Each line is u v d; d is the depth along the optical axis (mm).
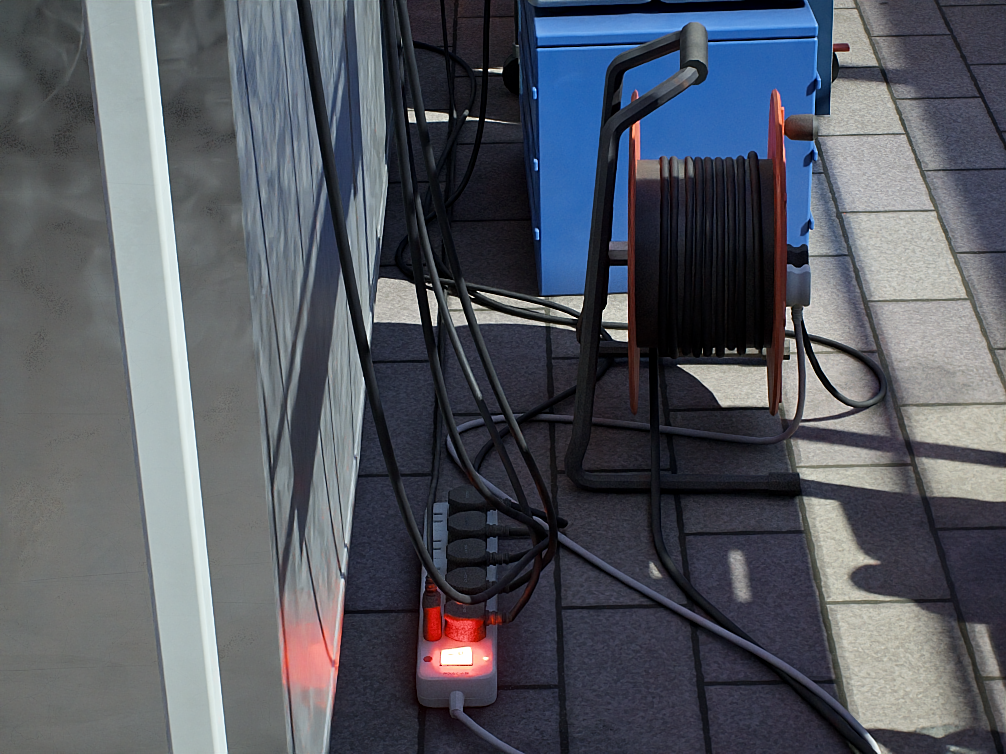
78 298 1231
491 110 2978
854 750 1818
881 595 2003
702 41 2069
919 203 2698
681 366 2370
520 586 1942
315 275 1637
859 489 2155
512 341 2428
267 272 1333
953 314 2454
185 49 1163
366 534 2110
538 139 2424
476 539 1996
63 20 1156
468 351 2411
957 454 2204
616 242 2172
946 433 2239
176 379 979
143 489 1005
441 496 2164
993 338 2405
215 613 1329
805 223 2480
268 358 1329
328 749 1639
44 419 1267
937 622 1966
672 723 1855
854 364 2364
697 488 2146
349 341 1938
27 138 1187
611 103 2176
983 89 2995
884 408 2284
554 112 2409
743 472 2186
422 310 1555
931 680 1895
